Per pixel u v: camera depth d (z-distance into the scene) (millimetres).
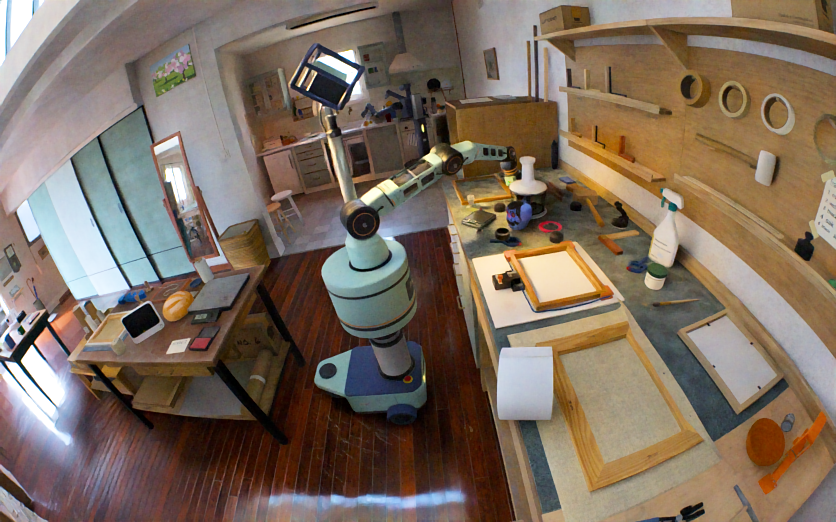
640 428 523
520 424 614
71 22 679
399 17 4075
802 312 404
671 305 787
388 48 4454
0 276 2080
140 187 2732
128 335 1237
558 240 1160
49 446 1145
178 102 2352
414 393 1450
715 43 524
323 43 4313
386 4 3466
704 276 807
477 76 3648
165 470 1269
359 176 5101
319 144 4708
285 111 4866
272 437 1520
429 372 1807
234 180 2868
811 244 357
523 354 591
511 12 1995
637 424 534
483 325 1025
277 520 1099
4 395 1464
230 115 2524
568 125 1685
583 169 1671
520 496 950
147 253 3190
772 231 477
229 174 2829
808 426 293
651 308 800
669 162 924
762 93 422
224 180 2855
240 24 2065
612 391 621
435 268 2698
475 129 1823
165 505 1067
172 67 2131
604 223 1210
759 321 568
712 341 623
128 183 2679
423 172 1137
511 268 1065
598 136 1392
